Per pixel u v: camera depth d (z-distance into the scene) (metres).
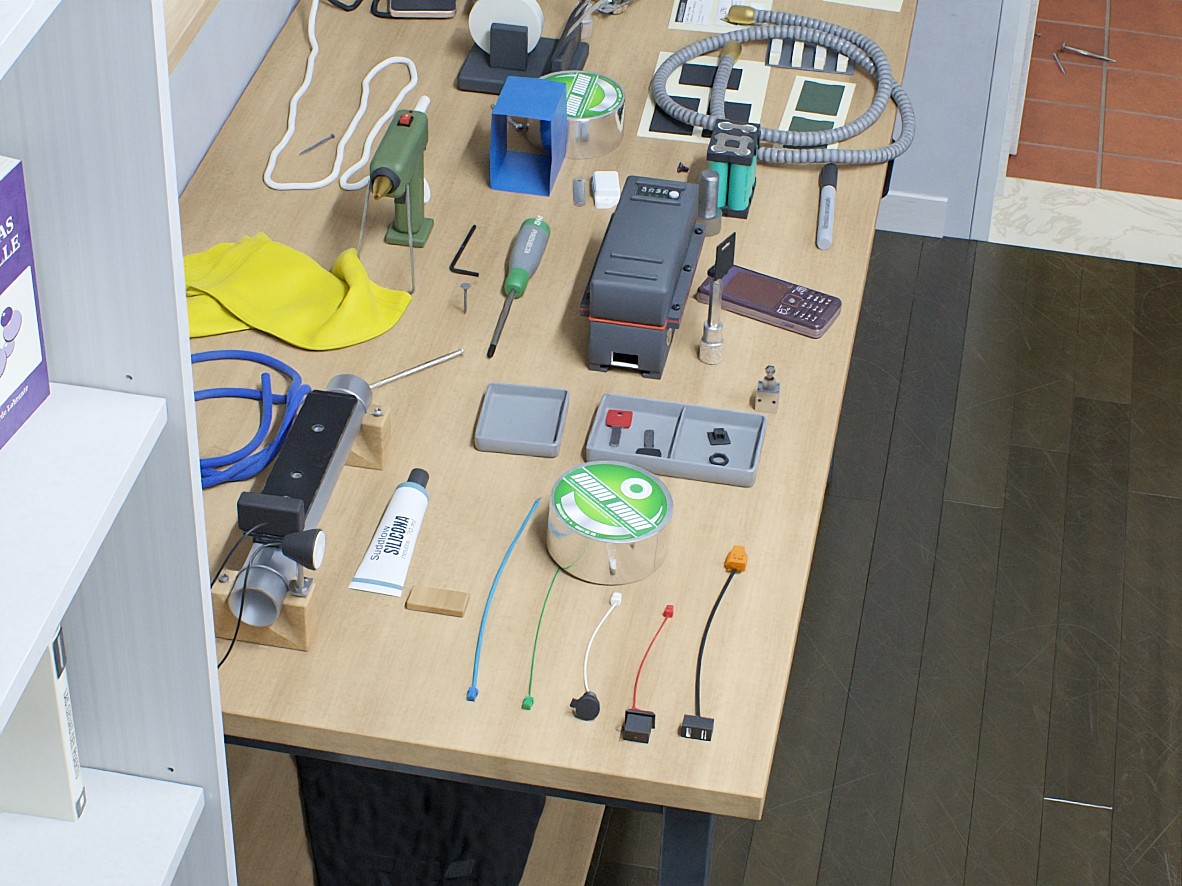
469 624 2.069
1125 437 3.544
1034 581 3.295
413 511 2.148
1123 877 2.887
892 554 3.330
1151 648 3.198
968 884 2.874
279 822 2.648
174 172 1.549
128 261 1.579
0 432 1.585
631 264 2.308
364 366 2.344
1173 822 2.958
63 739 1.776
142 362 1.626
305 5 2.890
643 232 2.351
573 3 2.911
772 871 2.882
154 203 1.548
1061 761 3.034
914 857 2.905
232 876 1.932
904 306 3.782
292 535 1.983
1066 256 3.903
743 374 2.352
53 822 1.827
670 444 2.261
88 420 1.617
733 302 2.422
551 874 2.602
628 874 2.872
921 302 3.792
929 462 3.487
